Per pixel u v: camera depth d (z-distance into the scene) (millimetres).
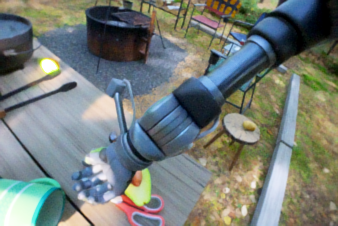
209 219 1123
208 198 1226
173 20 4067
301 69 4114
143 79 2042
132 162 243
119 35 1950
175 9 3317
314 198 1450
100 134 460
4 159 346
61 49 2065
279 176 1419
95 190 319
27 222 223
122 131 261
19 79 518
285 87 2999
